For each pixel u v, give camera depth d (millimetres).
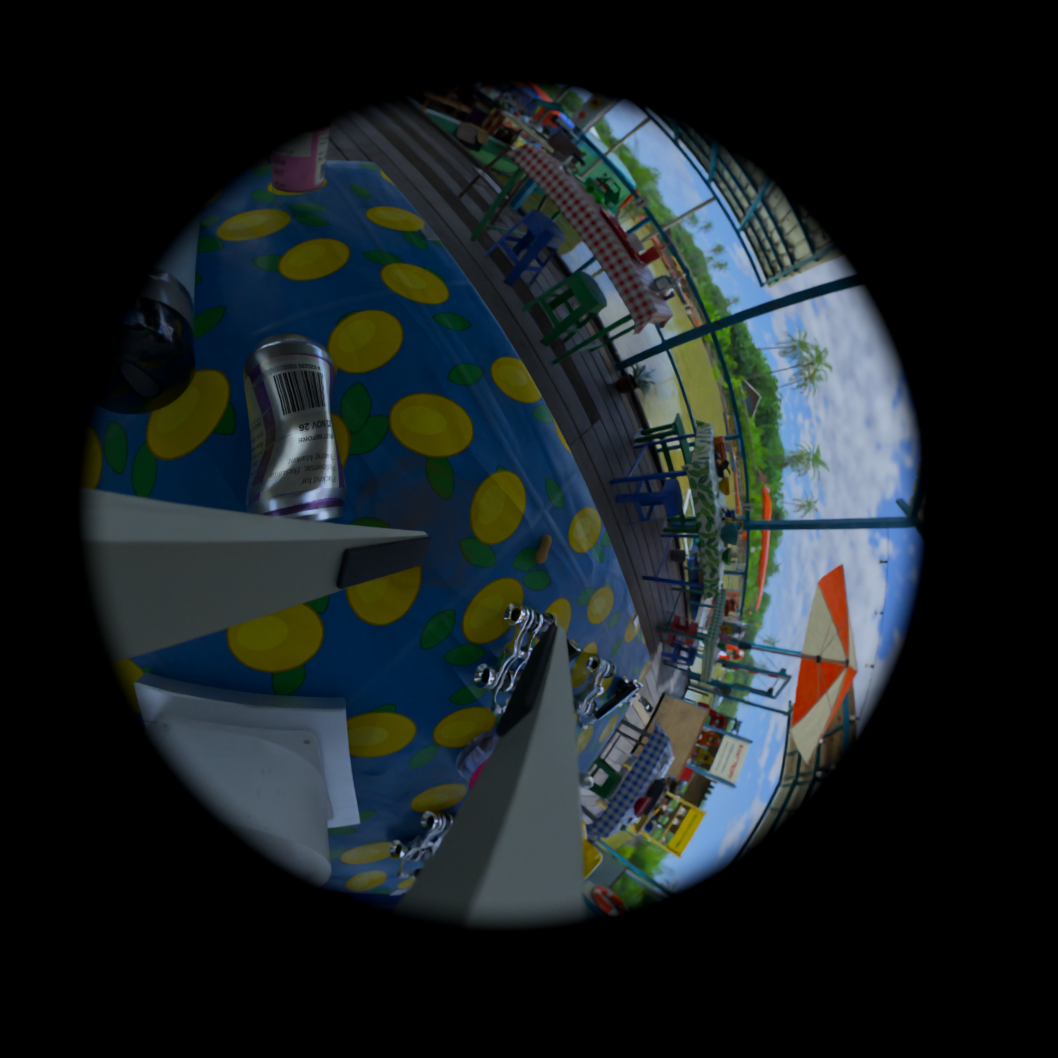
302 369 92
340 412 152
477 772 157
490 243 1166
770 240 1052
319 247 122
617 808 666
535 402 268
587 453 1549
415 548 69
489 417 230
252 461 99
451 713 188
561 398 1433
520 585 244
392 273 168
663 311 898
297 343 87
